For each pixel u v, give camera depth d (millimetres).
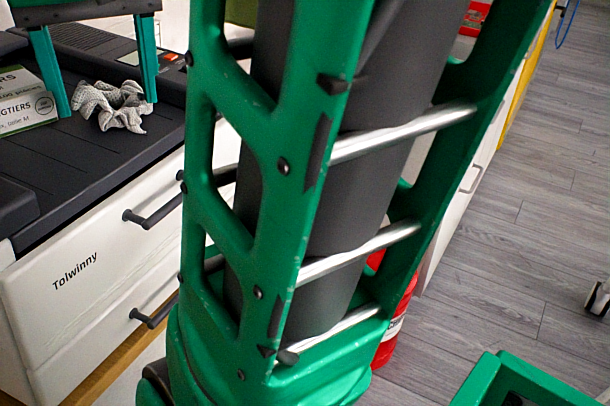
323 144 158
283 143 166
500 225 2279
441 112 197
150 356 781
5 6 883
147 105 668
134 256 645
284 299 210
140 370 770
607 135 2958
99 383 653
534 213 2361
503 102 1646
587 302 1890
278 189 177
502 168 2622
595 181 2594
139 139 640
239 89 179
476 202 2392
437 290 1960
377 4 137
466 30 1338
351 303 296
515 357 466
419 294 1767
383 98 175
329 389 295
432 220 243
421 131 193
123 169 601
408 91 177
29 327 531
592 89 3409
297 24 143
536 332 1842
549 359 1758
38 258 513
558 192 2500
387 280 283
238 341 250
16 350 552
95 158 604
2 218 481
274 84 183
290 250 191
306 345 272
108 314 638
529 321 1878
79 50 744
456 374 1687
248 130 181
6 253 498
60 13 514
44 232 530
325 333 277
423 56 169
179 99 696
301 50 145
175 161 654
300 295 245
